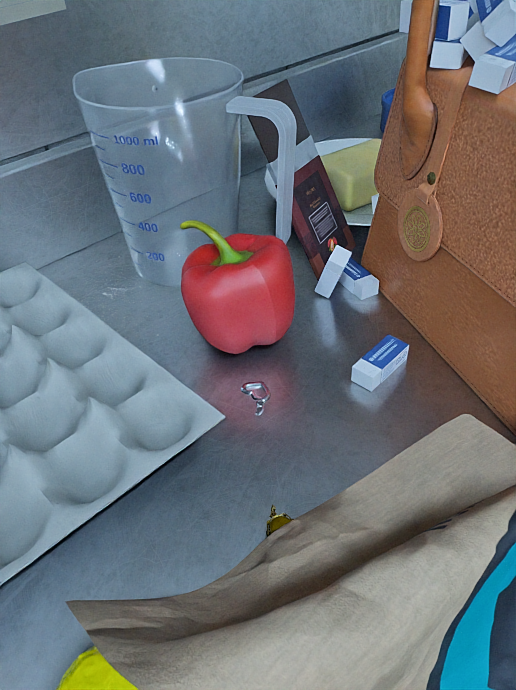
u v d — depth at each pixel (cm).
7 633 25.5
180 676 15.8
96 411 31.2
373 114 73.7
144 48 48.8
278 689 15.7
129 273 47.9
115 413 32.1
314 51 63.6
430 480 30.0
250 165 61.7
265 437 33.6
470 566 18.7
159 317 43.0
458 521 20.3
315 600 17.6
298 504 30.0
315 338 40.4
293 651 16.2
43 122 45.4
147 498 30.7
